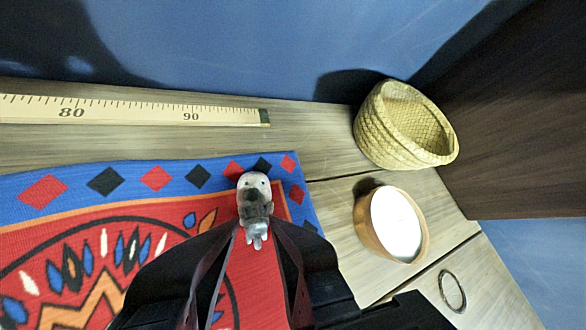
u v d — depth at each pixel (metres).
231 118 0.190
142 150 0.149
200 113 0.179
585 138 0.173
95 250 0.111
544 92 0.193
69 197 0.118
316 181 0.204
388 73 0.257
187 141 0.167
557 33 0.181
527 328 0.218
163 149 0.155
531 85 0.201
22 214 0.106
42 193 0.114
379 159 0.235
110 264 0.111
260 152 0.190
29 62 0.136
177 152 0.159
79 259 0.107
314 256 0.065
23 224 0.105
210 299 0.073
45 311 0.094
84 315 0.098
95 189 0.124
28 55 0.132
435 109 0.257
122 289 0.108
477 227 0.278
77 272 0.104
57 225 0.110
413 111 0.280
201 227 0.138
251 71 0.195
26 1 0.107
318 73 0.223
